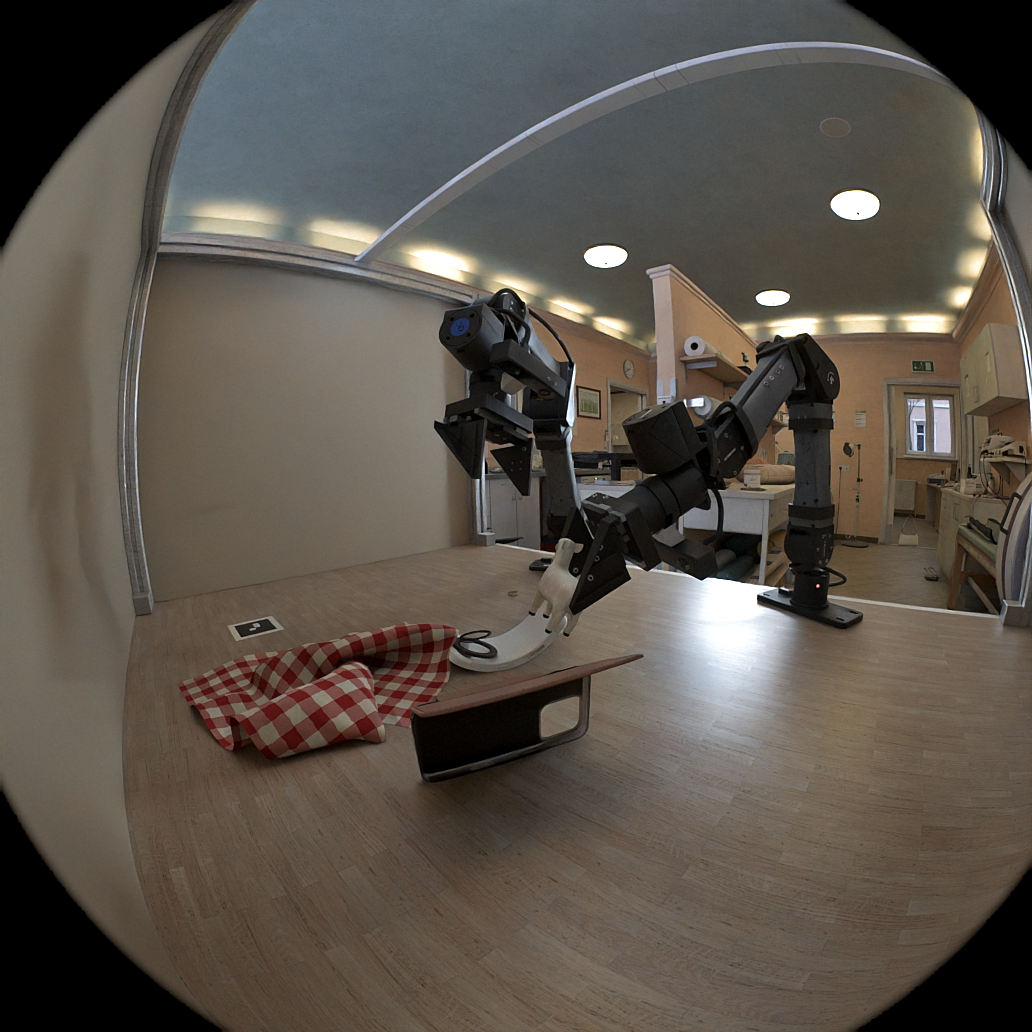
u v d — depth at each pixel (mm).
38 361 129
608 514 418
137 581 598
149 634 503
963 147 717
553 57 1168
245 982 80
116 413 523
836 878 158
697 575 439
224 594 744
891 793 213
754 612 642
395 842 227
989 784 160
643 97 393
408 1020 93
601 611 688
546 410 762
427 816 256
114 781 176
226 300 702
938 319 3393
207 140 1170
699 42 939
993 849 93
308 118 1344
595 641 570
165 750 263
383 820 247
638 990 117
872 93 815
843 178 1699
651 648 539
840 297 3644
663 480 455
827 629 543
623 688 441
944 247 1941
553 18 894
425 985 120
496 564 1027
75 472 261
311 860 197
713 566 437
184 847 166
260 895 154
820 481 566
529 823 253
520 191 2405
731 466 482
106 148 86
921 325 3609
